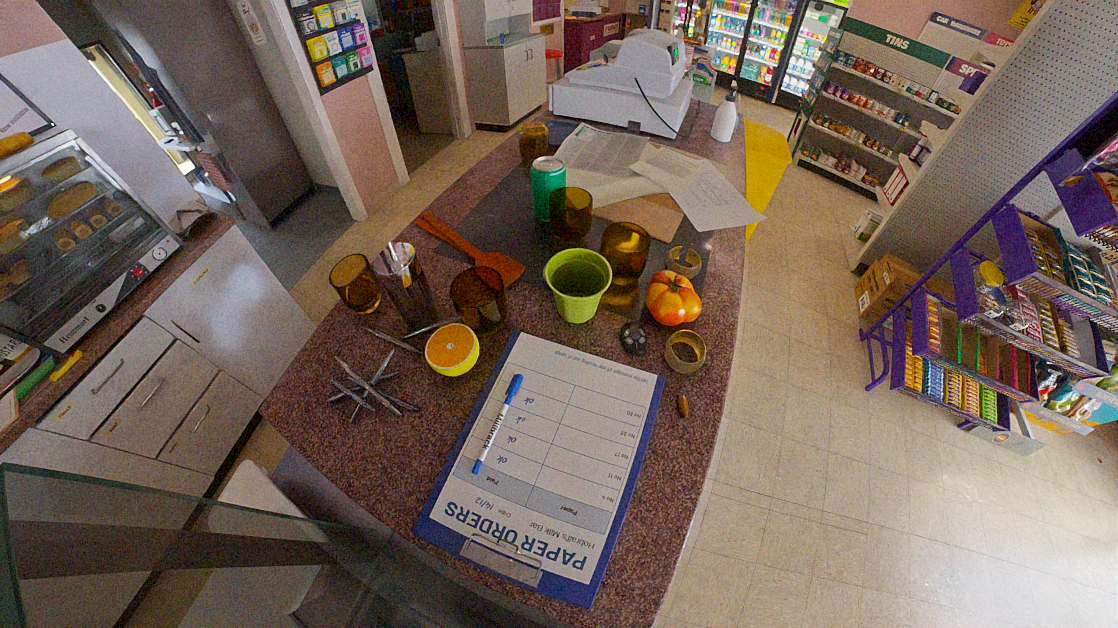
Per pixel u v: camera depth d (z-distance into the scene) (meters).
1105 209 0.418
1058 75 0.643
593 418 0.446
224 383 1.064
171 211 0.959
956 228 1.341
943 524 0.981
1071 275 0.582
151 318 0.722
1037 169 0.608
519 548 0.347
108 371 0.613
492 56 2.350
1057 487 0.960
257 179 1.963
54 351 0.498
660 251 0.631
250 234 2.288
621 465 0.408
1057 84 0.662
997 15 2.009
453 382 0.479
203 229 0.884
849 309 1.788
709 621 0.920
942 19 2.359
